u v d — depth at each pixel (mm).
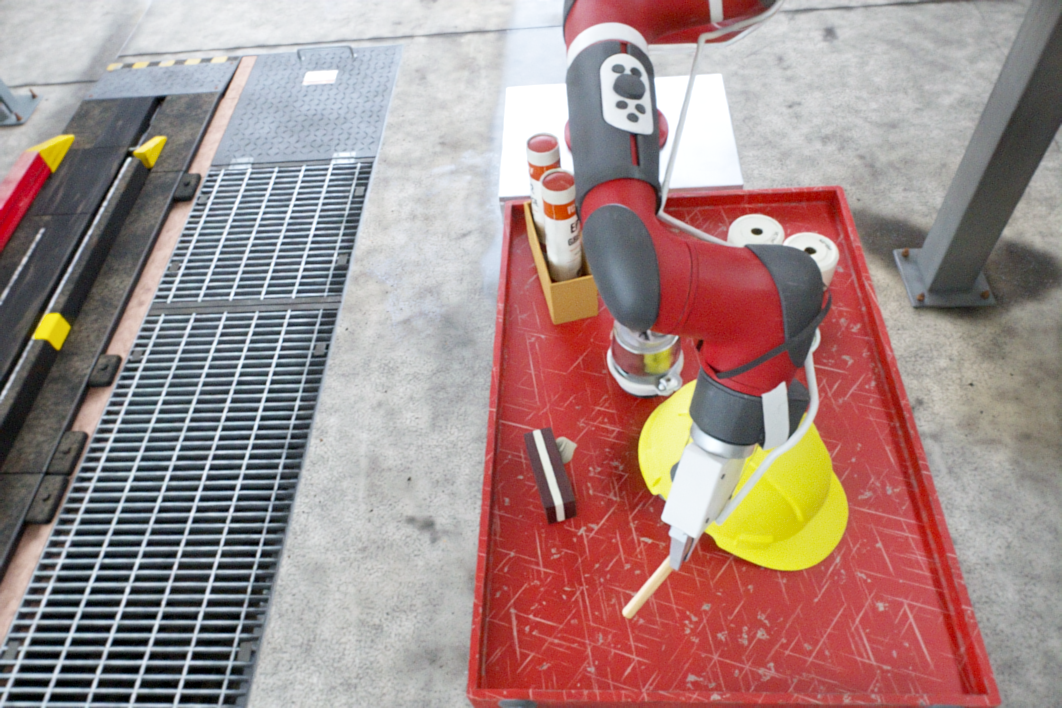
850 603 953
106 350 2301
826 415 1114
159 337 2352
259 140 2871
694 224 1367
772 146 2596
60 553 1944
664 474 993
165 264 2519
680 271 634
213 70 3161
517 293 1307
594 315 1261
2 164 2926
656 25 838
